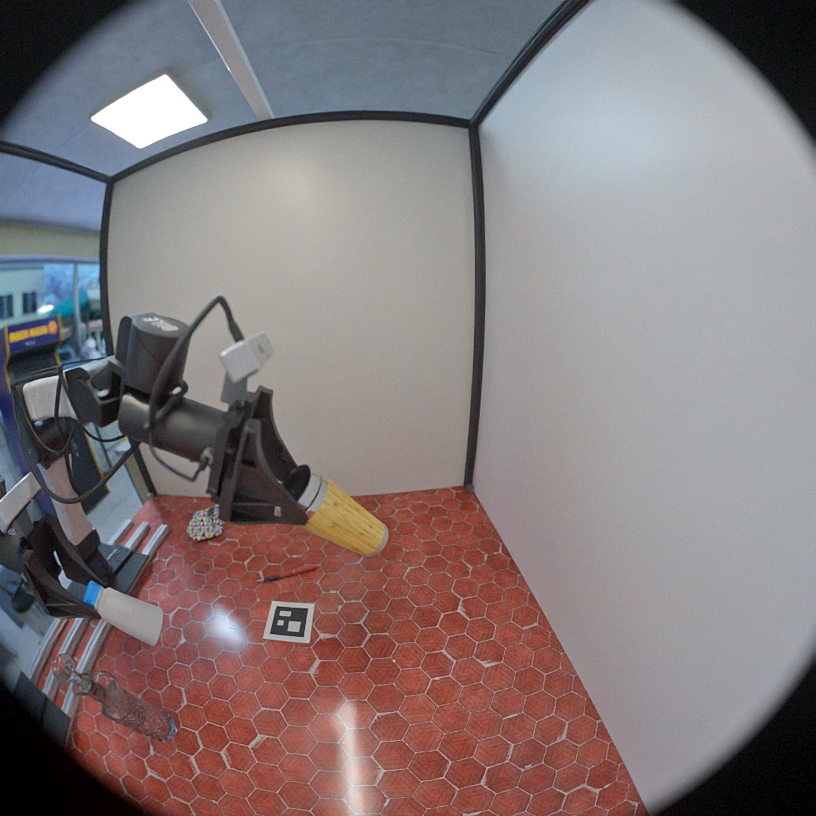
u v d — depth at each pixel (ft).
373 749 0.581
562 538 1.184
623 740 0.324
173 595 1.212
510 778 0.367
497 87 0.993
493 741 0.580
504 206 1.478
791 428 0.222
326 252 1.794
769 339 0.276
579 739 0.459
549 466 1.336
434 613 1.344
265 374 2.015
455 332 2.106
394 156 1.599
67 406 0.549
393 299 1.969
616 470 0.873
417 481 2.501
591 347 0.993
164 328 0.583
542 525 1.374
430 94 3.451
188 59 1.213
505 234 1.544
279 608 1.321
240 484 0.712
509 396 1.761
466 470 2.504
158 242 1.517
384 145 1.556
